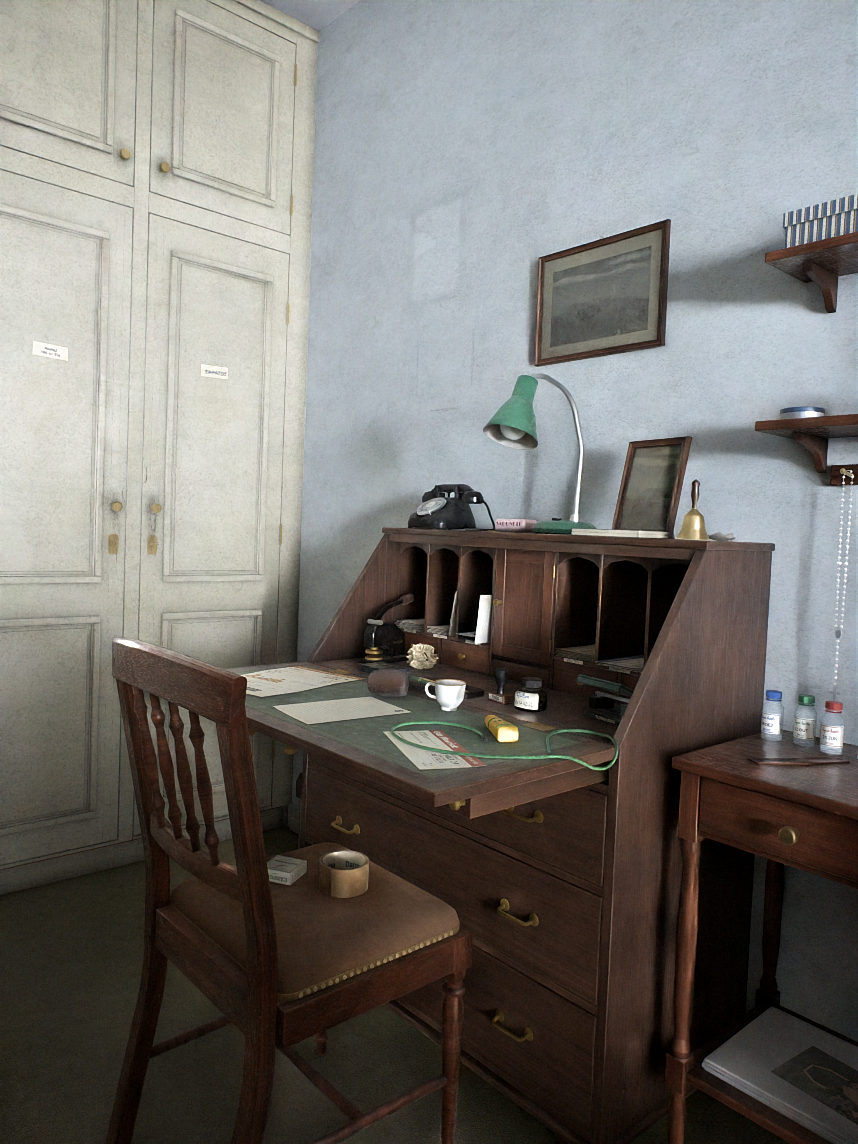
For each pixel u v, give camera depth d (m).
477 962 1.556
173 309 2.538
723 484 1.700
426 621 2.070
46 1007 1.828
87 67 2.338
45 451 2.324
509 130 2.156
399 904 1.391
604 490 1.925
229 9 2.613
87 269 2.370
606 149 1.923
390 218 2.531
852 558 1.508
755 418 1.648
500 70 2.181
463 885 1.585
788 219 1.453
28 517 2.304
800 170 1.582
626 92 1.882
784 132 1.606
